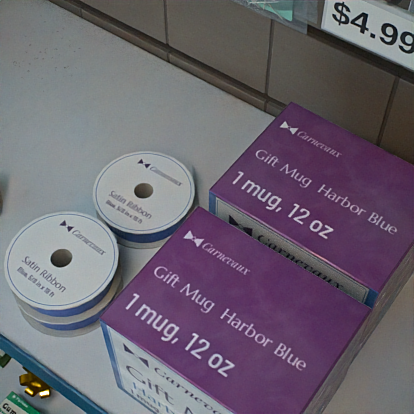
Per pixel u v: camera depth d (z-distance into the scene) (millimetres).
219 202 492
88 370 537
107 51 724
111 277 526
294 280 452
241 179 495
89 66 713
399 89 563
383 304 507
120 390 529
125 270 585
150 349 426
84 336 553
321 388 422
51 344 549
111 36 736
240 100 687
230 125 669
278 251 488
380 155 506
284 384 414
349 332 432
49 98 689
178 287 449
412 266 544
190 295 446
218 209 500
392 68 562
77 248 540
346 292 469
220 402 409
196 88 696
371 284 450
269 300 444
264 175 497
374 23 298
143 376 467
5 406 1162
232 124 670
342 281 463
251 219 481
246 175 497
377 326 556
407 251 463
